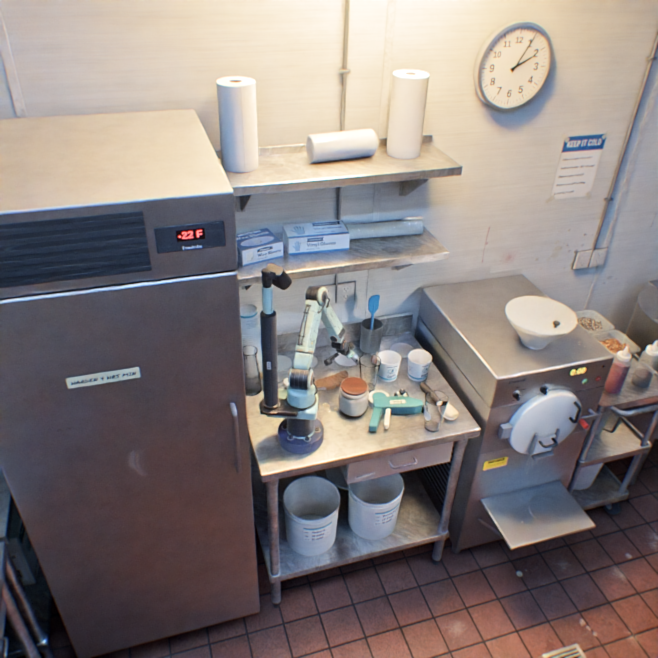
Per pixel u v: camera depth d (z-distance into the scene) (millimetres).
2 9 1791
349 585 2844
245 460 2062
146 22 1918
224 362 1808
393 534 2789
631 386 2767
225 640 2622
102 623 2322
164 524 2119
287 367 2668
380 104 2290
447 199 2611
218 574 2365
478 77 2302
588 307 3243
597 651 2627
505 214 2745
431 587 2848
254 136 2075
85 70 1942
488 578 2894
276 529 2427
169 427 1884
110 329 1636
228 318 1726
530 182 2688
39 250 1461
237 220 2380
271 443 2307
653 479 3424
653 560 3001
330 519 2584
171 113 2034
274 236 2345
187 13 1937
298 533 2609
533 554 3011
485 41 2264
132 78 1994
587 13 2331
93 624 2310
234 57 2050
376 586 2844
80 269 1520
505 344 2468
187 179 1576
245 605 2535
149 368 1742
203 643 2605
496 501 2698
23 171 1587
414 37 2189
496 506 2675
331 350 2789
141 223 1500
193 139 1829
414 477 3067
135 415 1820
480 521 2768
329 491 2731
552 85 2457
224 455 2020
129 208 1472
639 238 3075
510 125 2501
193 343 1738
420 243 2477
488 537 2906
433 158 2287
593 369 2429
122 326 1641
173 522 2127
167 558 2224
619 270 3161
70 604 2207
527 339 2402
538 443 2506
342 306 2763
